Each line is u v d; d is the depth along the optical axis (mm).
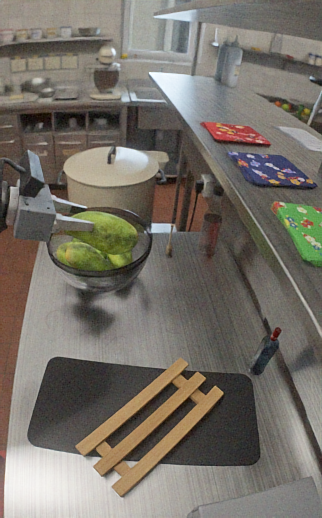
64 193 2926
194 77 1365
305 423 646
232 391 666
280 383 694
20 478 479
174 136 3395
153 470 529
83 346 721
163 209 2859
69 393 623
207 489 508
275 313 764
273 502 381
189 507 480
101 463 504
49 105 2317
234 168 537
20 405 589
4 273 2062
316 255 361
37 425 560
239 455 558
